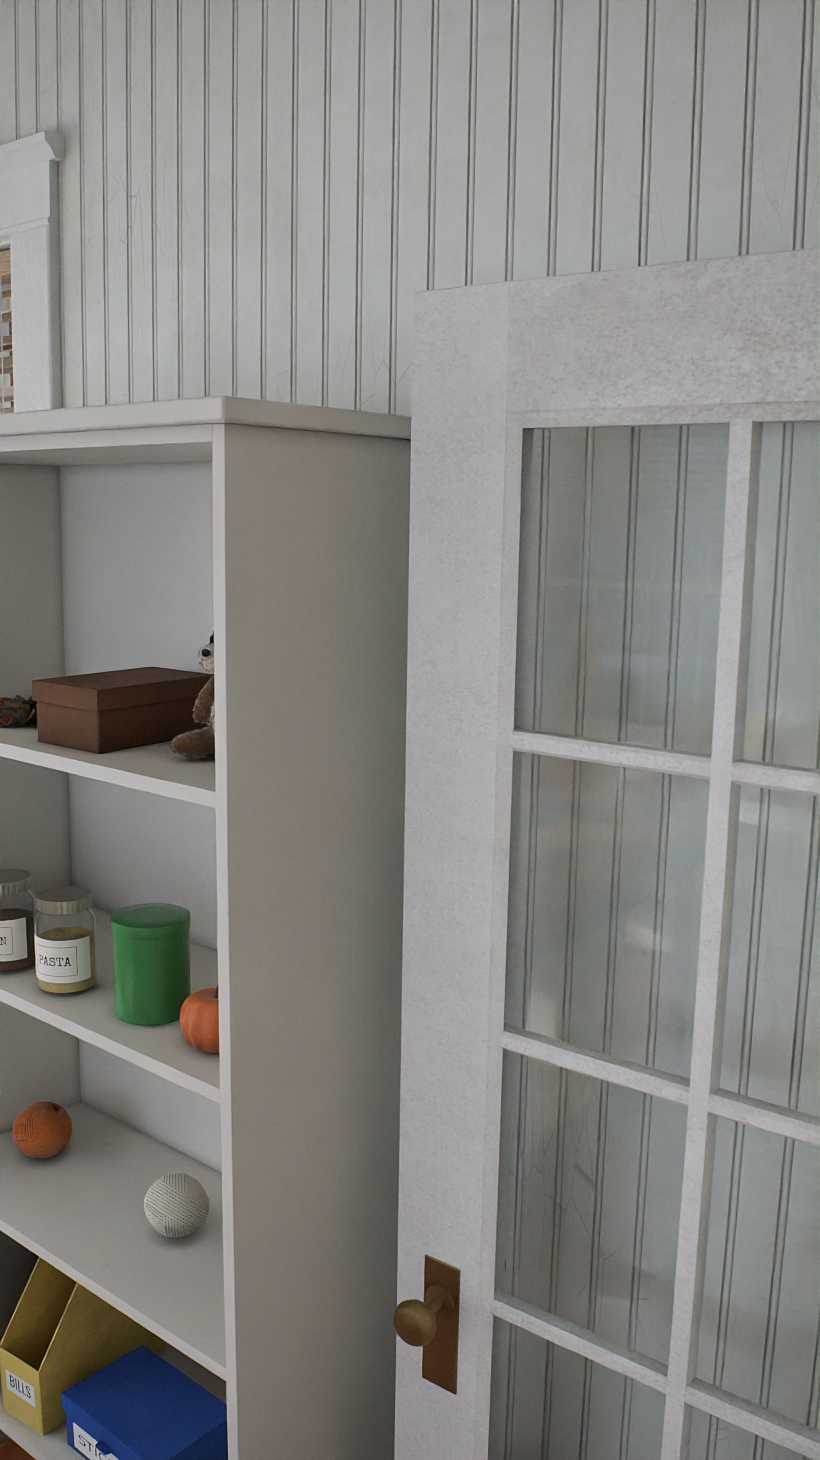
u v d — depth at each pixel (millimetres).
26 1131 1840
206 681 1607
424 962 1330
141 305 1779
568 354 1131
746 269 1019
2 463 1805
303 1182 1434
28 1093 1983
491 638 1223
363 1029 1487
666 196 1245
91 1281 1573
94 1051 2025
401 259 1470
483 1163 1316
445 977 1315
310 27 1513
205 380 1714
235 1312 1368
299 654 1321
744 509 1054
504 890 1260
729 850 1112
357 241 1511
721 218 1211
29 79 1885
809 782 1050
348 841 1422
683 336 1061
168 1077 1408
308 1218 1449
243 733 1270
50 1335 1877
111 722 1491
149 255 1755
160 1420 1685
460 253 1415
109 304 1825
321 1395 1511
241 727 1267
